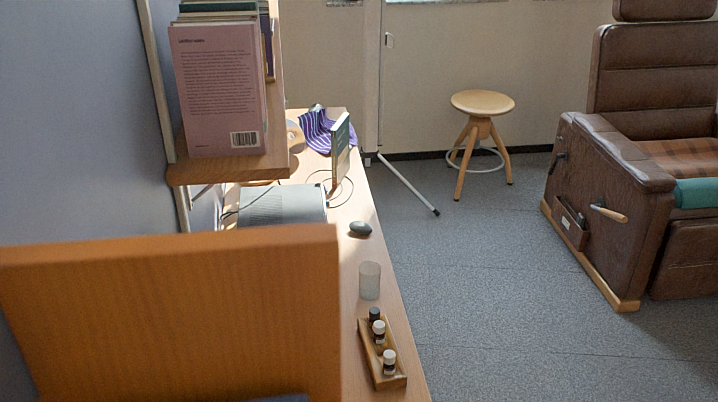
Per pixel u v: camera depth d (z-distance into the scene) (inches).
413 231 114.02
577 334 90.68
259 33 35.76
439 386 82.07
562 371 84.43
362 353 45.66
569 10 124.52
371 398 42.02
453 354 87.12
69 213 19.67
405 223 116.35
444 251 108.59
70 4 21.15
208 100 34.54
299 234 15.06
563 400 80.11
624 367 85.10
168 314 15.43
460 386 82.08
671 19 101.24
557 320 93.28
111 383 16.50
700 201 86.84
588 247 101.62
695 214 87.46
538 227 115.32
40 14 18.41
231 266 14.86
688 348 88.29
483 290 99.35
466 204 122.39
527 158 139.83
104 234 23.17
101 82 24.14
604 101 103.54
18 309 14.69
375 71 103.98
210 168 35.32
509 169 126.97
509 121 137.06
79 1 22.13
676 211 87.27
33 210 16.94
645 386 82.18
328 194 65.74
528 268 104.42
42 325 15.07
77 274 14.36
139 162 29.42
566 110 137.54
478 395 80.77
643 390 81.59
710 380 83.13
